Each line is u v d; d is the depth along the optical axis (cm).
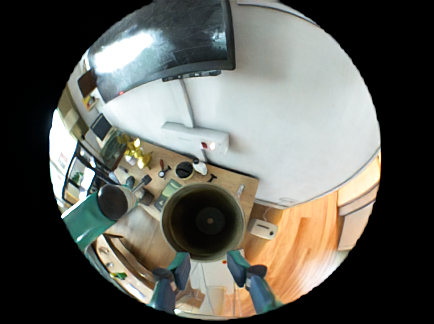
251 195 45.7
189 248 22.5
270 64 12.9
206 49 10.1
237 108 25.7
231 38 7.7
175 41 9.0
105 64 10.5
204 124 36.1
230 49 9.3
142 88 29.5
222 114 29.4
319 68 7.0
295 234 66.0
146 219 91.4
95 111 84.8
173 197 28.7
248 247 70.3
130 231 78.4
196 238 30.4
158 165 60.3
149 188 51.6
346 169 17.0
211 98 26.1
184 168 50.3
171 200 28.4
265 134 28.7
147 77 17.2
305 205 82.1
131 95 34.8
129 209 14.9
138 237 75.5
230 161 50.1
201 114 32.5
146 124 53.6
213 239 31.2
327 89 9.0
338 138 14.3
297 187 44.2
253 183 48.9
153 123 49.3
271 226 61.2
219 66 12.4
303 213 77.4
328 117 13.4
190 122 35.2
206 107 29.4
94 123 62.4
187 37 8.3
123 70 15.0
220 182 51.2
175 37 8.2
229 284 34.3
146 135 68.3
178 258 5.4
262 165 42.1
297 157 29.2
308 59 7.2
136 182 51.3
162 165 57.8
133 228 81.9
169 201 27.7
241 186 47.4
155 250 68.6
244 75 17.5
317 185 34.6
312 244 48.2
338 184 24.7
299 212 79.7
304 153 26.3
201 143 35.9
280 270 42.2
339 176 21.7
